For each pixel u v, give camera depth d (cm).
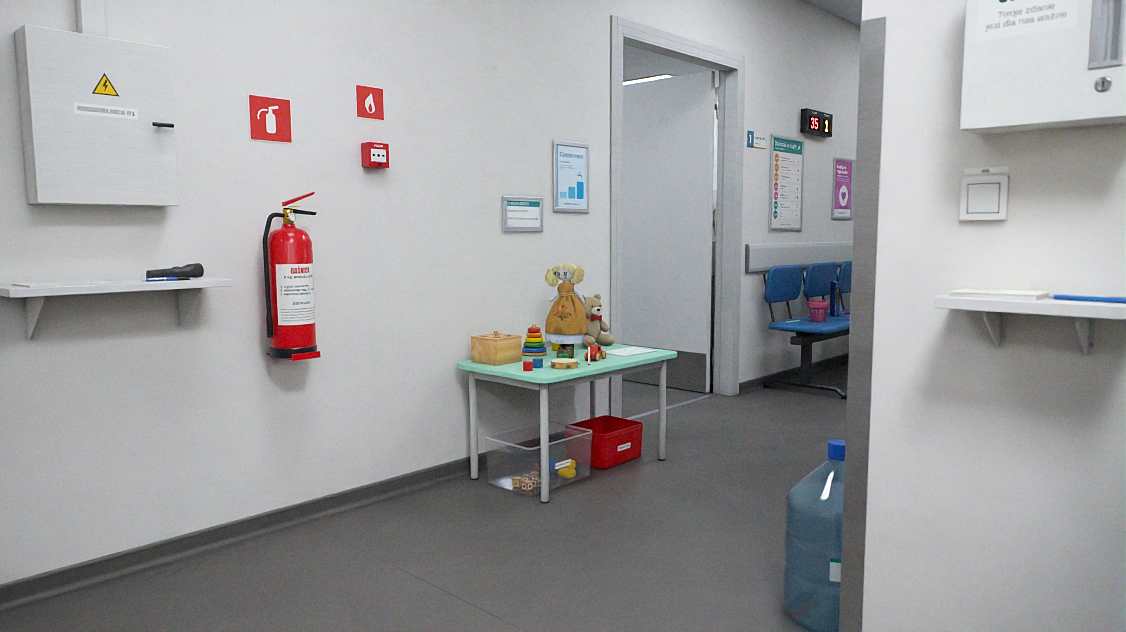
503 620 209.0
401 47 298.1
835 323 494.4
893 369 161.4
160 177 228.3
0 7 206.6
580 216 379.3
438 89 312.2
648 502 300.0
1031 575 146.9
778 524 277.2
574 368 308.7
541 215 358.1
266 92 260.9
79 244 224.0
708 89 481.3
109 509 234.8
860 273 164.3
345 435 292.4
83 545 230.3
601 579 233.6
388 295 301.9
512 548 256.7
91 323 227.7
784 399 483.6
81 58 211.6
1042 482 144.3
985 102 136.7
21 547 218.9
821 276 548.5
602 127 386.4
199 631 203.7
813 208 560.3
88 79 213.1
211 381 254.4
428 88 308.6
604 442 339.5
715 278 495.5
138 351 237.5
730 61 464.7
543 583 231.1
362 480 299.2
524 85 346.1
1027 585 147.5
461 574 237.3
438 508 294.1
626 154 529.0
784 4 509.1
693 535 267.3
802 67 533.1
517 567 242.1
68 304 223.0
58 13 216.2
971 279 149.8
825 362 592.6
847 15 564.8
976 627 154.4
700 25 441.5
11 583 217.3
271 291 256.4
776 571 238.8
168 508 247.3
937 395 155.9
